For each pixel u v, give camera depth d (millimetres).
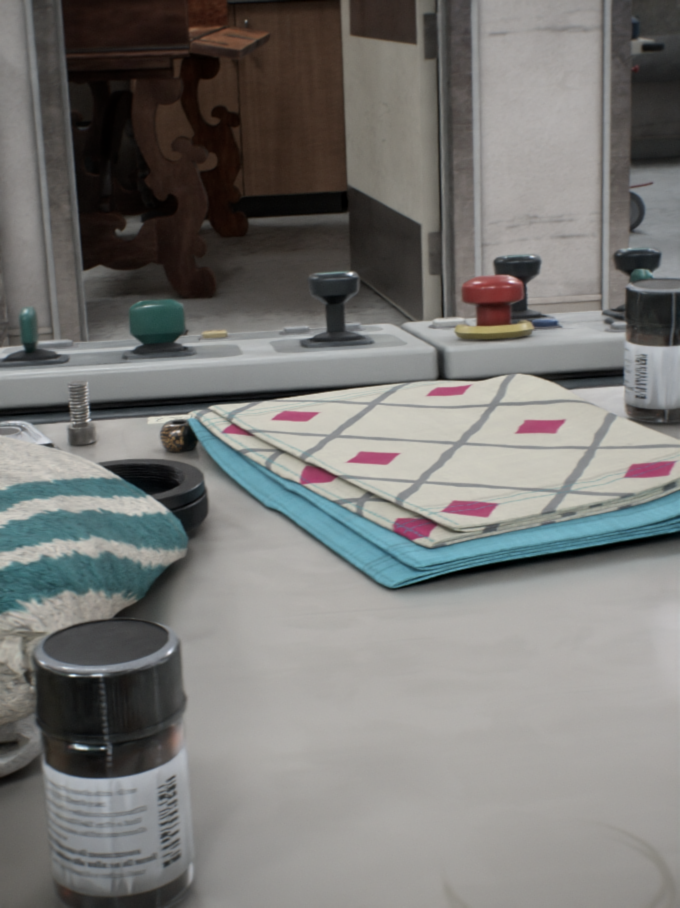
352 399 696
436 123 4523
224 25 6201
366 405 686
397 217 4865
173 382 783
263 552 556
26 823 384
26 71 4214
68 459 544
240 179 6895
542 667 457
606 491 562
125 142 7278
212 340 887
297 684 453
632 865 356
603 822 374
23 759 399
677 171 7915
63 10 5066
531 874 354
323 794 392
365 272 5370
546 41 4337
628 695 438
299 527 580
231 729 427
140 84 5150
